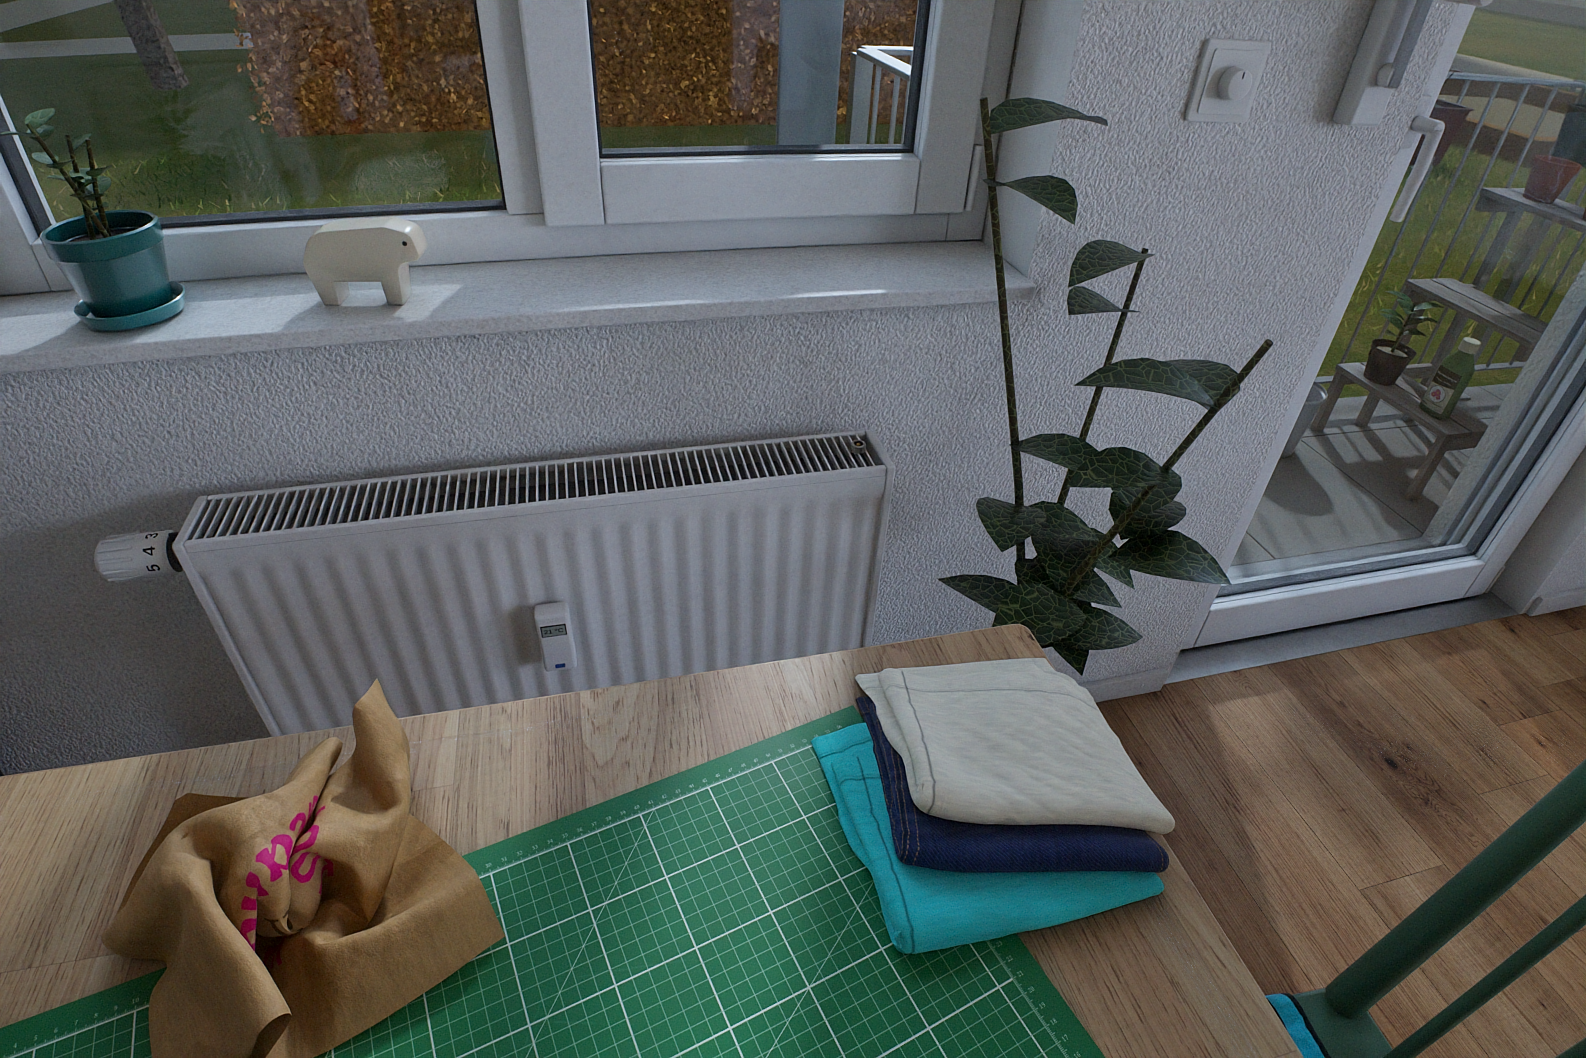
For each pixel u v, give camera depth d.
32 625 0.977
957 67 0.974
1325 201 1.078
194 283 0.916
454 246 0.973
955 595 1.361
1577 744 1.595
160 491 0.921
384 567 0.918
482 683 1.058
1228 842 1.397
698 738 0.613
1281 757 1.545
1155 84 0.927
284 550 0.868
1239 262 1.103
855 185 1.030
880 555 1.089
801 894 0.517
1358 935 1.272
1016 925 0.493
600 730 0.614
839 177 1.019
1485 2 0.827
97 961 0.461
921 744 0.546
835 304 0.963
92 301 0.793
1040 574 1.062
